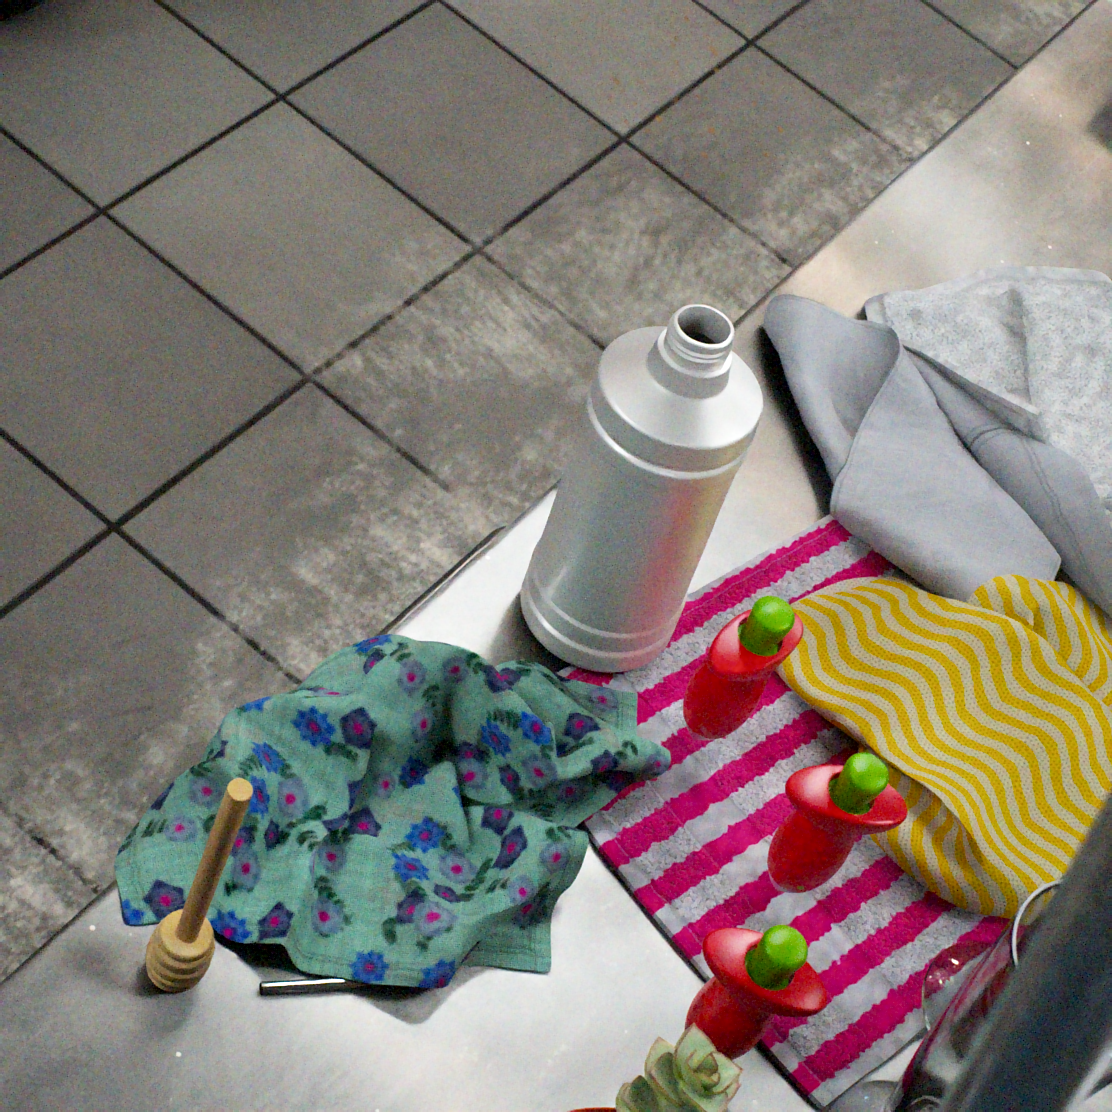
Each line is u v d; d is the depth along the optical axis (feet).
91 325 7.841
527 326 8.448
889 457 4.219
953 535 4.138
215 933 3.375
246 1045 3.287
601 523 3.579
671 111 9.401
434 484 7.881
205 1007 3.302
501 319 8.430
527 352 8.372
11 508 7.308
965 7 10.441
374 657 3.698
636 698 3.829
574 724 3.645
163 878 3.393
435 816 3.567
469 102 9.068
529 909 3.528
